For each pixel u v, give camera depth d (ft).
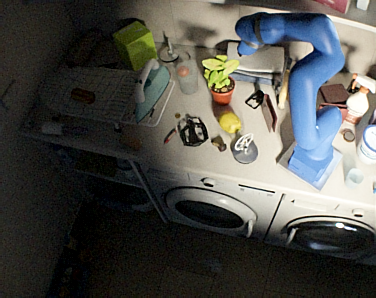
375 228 3.972
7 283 4.393
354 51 3.865
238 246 6.056
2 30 3.475
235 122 3.705
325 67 2.225
